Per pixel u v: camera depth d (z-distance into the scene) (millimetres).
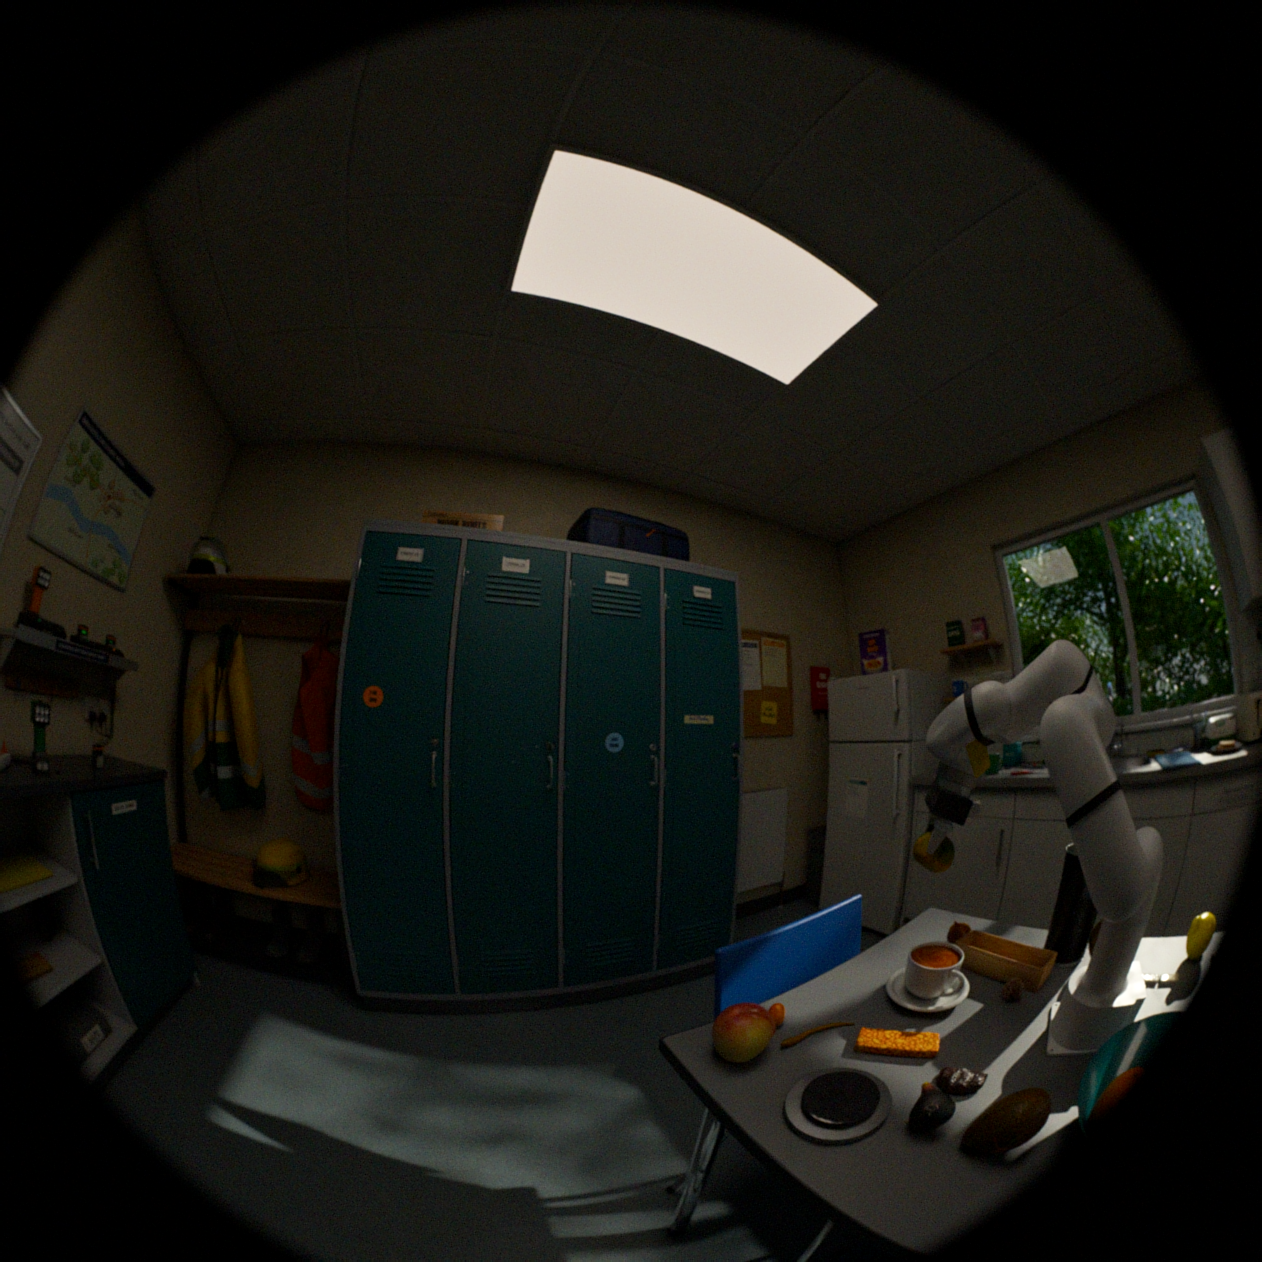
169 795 1133
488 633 1396
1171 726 527
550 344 1292
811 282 857
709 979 1490
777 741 2386
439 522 1505
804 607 2630
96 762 526
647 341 1276
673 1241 219
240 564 1467
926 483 1886
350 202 492
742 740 1698
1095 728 212
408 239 718
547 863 1349
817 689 2515
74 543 465
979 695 425
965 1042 228
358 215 556
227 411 1205
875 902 1657
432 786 1256
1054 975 235
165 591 1116
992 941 389
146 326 395
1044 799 963
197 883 1105
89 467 438
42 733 282
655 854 1492
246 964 984
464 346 1257
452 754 1297
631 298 1042
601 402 1641
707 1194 369
